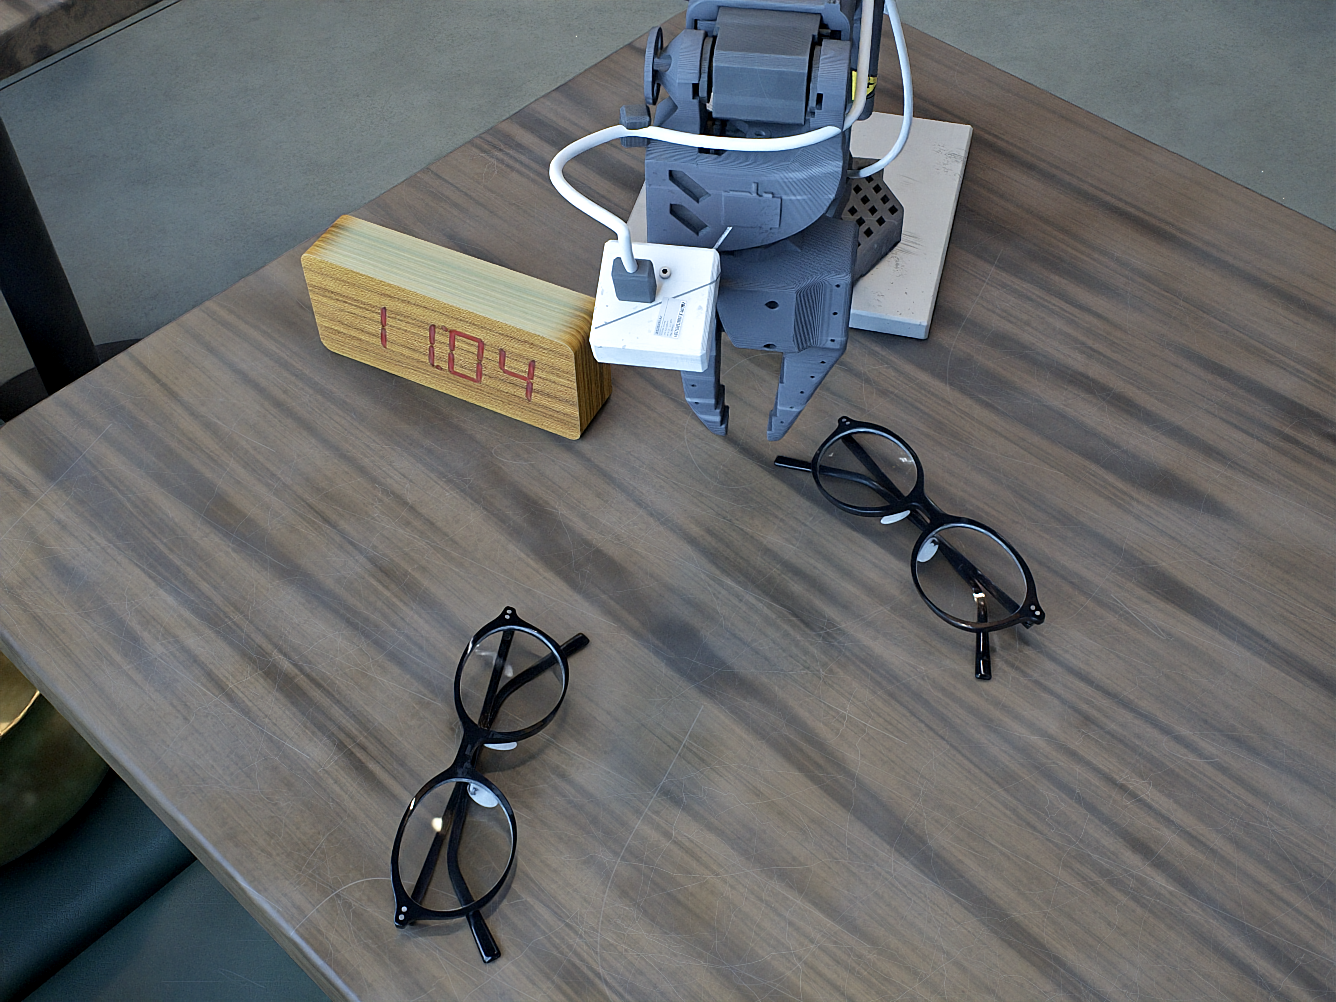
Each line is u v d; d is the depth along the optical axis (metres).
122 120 2.133
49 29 0.973
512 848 0.578
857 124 0.857
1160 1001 0.550
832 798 0.603
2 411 1.755
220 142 2.098
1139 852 0.587
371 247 0.721
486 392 0.730
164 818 0.622
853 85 0.660
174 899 0.894
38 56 0.977
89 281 1.922
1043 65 2.186
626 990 0.555
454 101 2.151
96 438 0.730
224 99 2.161
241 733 0.626
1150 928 0.567
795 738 0.621
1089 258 0.802
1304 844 0.588
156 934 0.880
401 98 2.157
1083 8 2.276
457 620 0.660
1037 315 0.775
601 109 0.890
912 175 0.828
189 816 0.602
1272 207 0.826
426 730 0.625
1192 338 0.763
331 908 0.576
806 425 0.730
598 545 0.685
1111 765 0.611
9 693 0.965
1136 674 0.638
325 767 0.615
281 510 0.701
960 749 0.616
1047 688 0.634
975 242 0.811
